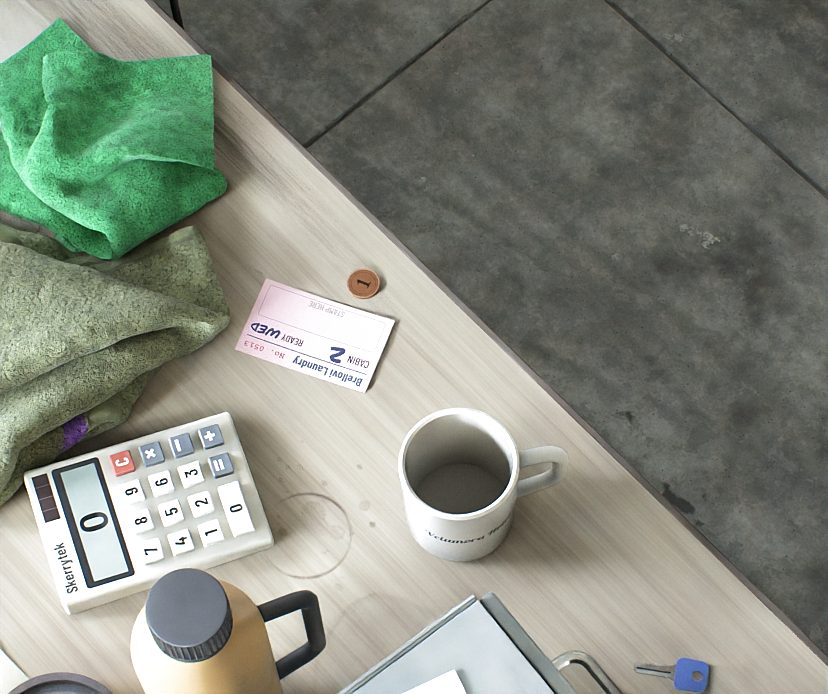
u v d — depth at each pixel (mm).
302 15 2962
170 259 1788
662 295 2799
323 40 2947
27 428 1690
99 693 1655
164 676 1448
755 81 2910
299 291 1790
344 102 2912
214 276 1782
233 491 1706
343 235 1809
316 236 1809
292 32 2953
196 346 1761
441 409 1750
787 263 2812
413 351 1769
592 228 2836
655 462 2716
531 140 2885
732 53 2926
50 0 1897
